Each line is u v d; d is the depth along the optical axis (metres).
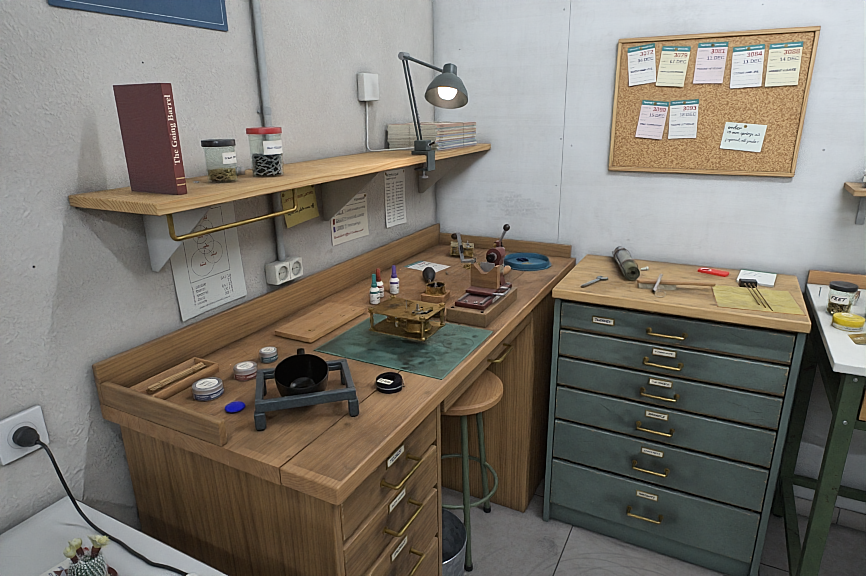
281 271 1.595
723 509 1.762
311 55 1.642
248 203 1.498
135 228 1.219
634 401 2.012
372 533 1.095
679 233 2.035
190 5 1.265
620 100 1.992
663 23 1.876
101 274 1.165
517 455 2.079
